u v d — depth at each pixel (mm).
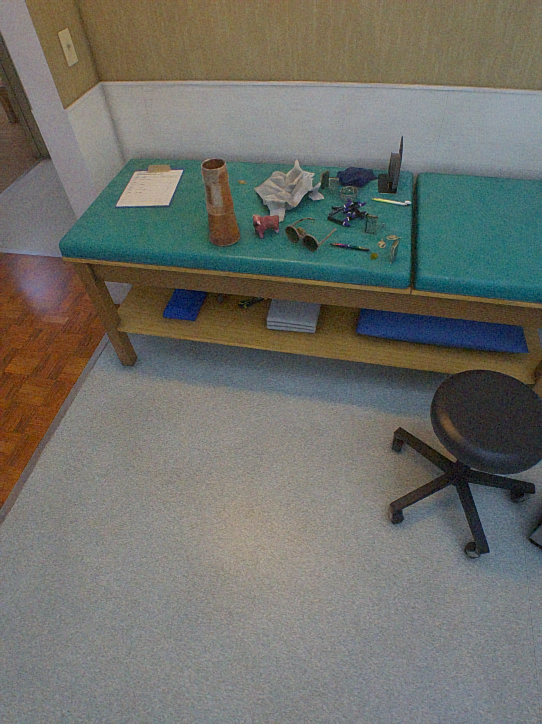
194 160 1986
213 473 1787
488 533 1568
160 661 1379
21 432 1966
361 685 1307
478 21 1422
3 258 2831
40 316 2450
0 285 2653
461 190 1695
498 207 1609
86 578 1553
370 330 1790
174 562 1574
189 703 1303
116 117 1950
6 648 1419
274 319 1870
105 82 1836
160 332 1946
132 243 1599
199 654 1386
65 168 1865
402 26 1482
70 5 1602
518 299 1376
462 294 1409
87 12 1651
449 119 1667
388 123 1729
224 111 1832
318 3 1485
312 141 1850
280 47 1614
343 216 1624
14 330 2392
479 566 1500
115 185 1883
